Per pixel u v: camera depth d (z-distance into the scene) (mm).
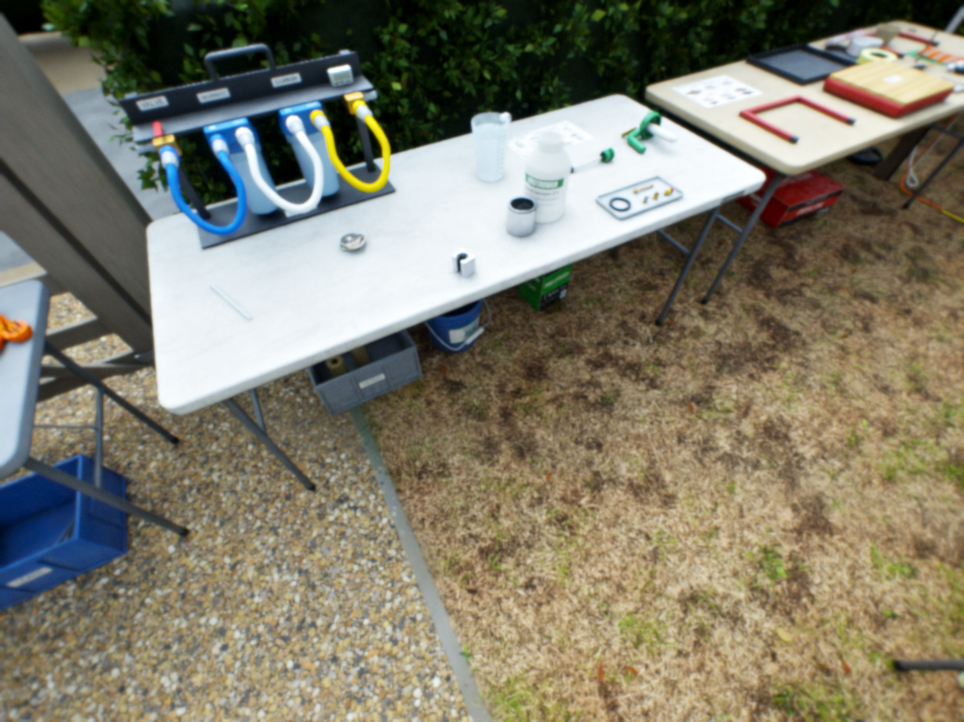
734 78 1779
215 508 1465
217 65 1246
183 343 949
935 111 1567
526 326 1938
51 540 1388
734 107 1612
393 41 1366
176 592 1309
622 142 1462
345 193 1284
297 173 1576
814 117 1552
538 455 1549
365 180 1326
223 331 969
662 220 1198
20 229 1155
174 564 1358
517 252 1116
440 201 1266
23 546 1378
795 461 1521
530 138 1490
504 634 1225
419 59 1494
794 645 1184
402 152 1571
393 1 1339
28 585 1251
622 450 1561
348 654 1202
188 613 1272
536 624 1236
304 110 1031
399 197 1284
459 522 1419
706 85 1738
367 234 1176
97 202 1184
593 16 1546
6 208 1109
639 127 1441
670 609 1237
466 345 1818
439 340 1776
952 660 1009
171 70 1205
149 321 1550
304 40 1288
